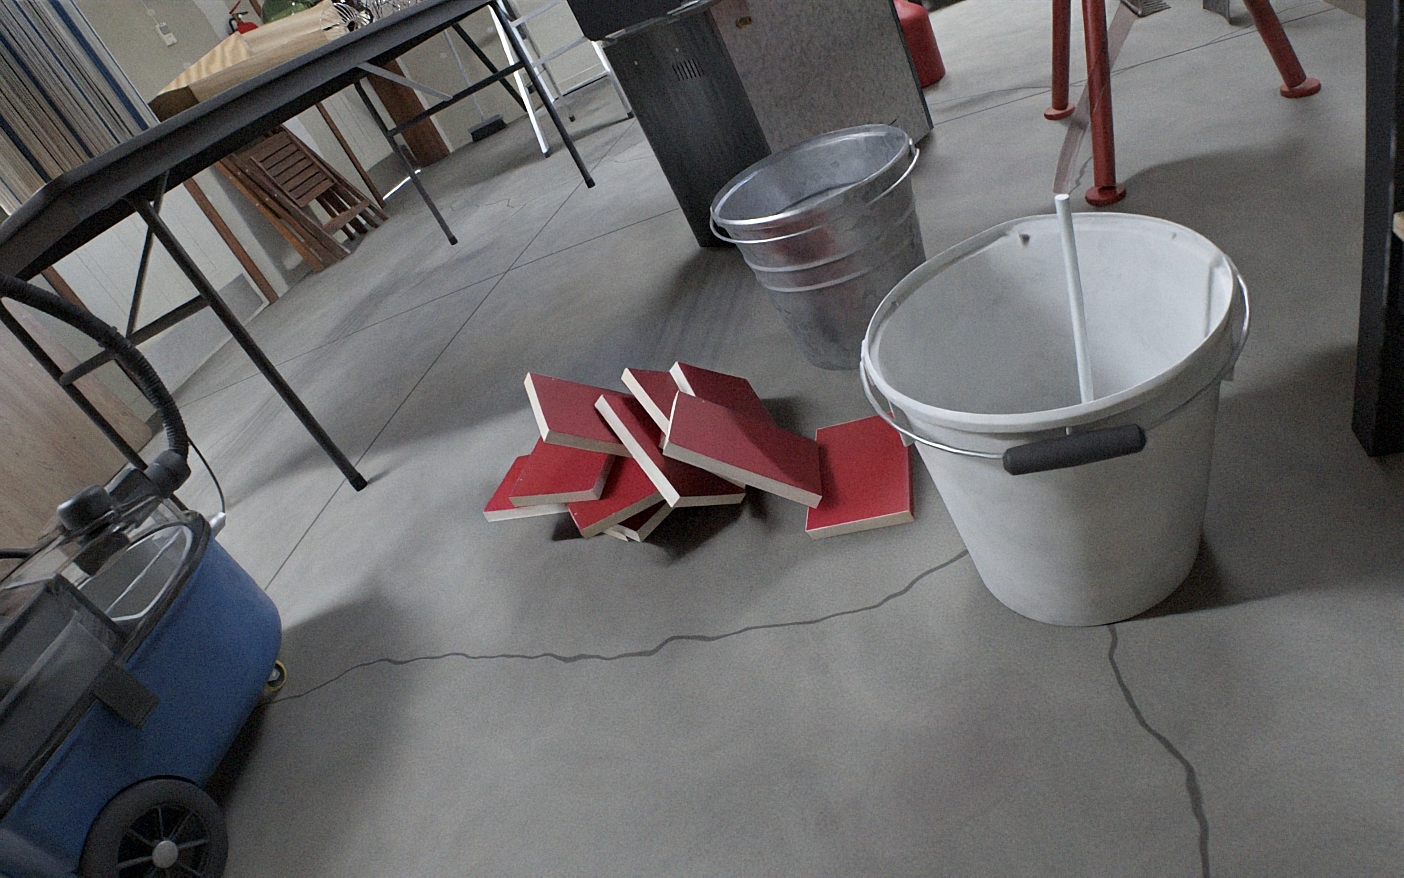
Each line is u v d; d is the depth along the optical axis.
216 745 0.890
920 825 0.573
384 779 0.862
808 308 1.043
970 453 0.515
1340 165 0.957
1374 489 0.596
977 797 0.570
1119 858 0.488
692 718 0.754
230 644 0.941
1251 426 0.710
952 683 0.658
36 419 2.477
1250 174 1.036
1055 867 0.504
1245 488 0.662
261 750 1.002
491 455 1.376
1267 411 0.714
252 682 0.956
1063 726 0.581
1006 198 1.297
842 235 0.951
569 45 3.250
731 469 0.860
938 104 1.822
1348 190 0.909
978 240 0.688
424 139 5.331
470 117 5.303
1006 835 0.537
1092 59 1.077
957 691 0.650
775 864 0.600
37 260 1.568
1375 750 0.456
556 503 1.006
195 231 3.527
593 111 3.972
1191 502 0.557
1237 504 0.654
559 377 1.503
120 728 0.790
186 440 1.109
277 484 1.762
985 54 1.998
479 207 3.229
